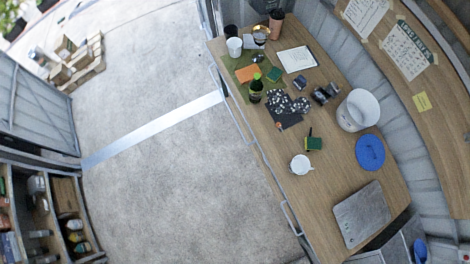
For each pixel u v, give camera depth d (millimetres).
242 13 1114
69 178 1584
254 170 1719
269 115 922
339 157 848
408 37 498
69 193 1439
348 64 974
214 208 1621
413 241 652
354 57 902
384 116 866
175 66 2087
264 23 1110
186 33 2243
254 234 1541
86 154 1790
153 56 2151
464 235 423
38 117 1295
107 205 1619
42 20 2892
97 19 2515
